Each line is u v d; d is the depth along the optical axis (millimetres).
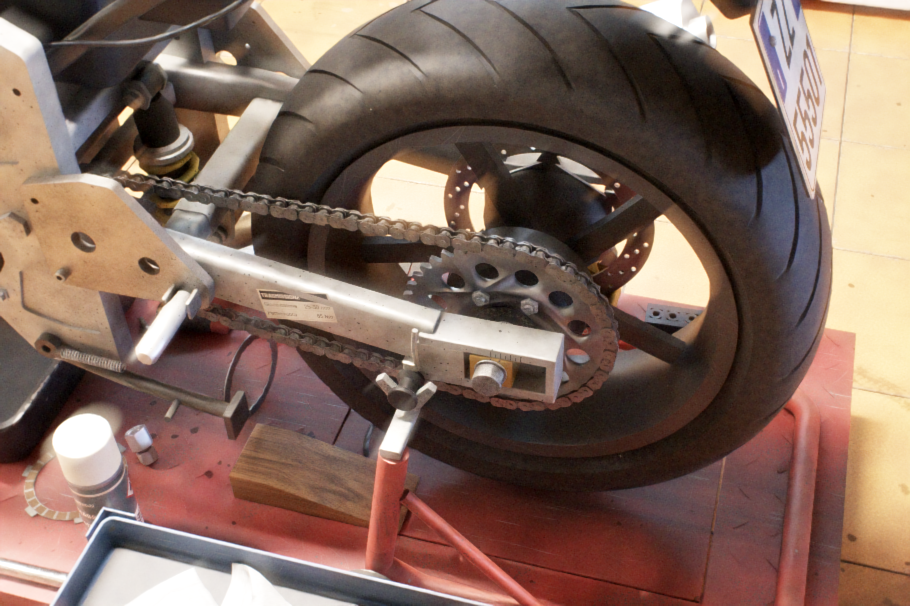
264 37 1409
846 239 2144
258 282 1203
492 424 1410
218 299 1782
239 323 1334
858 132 2378
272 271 1200
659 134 1043
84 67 1158
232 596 1055
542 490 1507
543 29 1061
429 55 1078
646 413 1337
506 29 1066
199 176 1314
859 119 2410
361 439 1577
